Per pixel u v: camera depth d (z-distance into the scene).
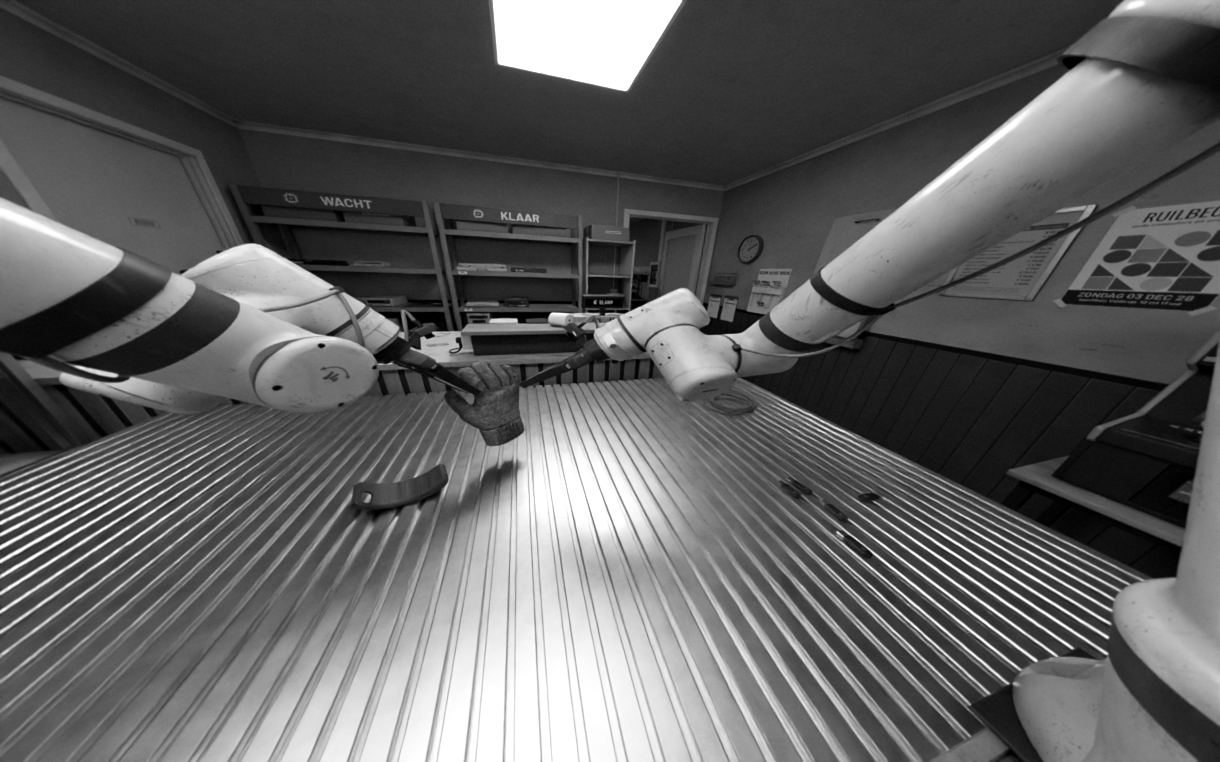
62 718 0.297
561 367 0.563
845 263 0.359
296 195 2.007
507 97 1.634
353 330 0.431
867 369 1.963
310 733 0.294
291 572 0.446
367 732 0.302
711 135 1.984
